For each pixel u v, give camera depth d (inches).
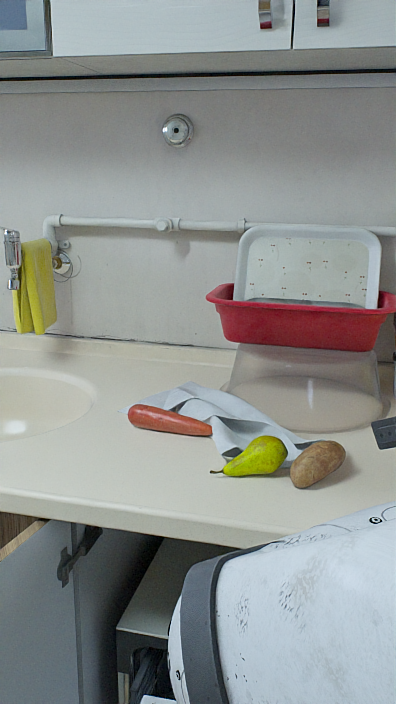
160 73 52.71
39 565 34.86
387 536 7.09
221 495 34.93
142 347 59.53
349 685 6.70
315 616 7.28
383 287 53.60
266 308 46.32
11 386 56.76
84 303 60.78
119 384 52.77
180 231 56.65
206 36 41.93
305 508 33.69
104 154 56.54
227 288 52.88
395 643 6.25
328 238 52.14
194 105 53.55
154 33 42.68
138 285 58.95
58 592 37.04
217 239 56.02
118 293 59.65
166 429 42.72
